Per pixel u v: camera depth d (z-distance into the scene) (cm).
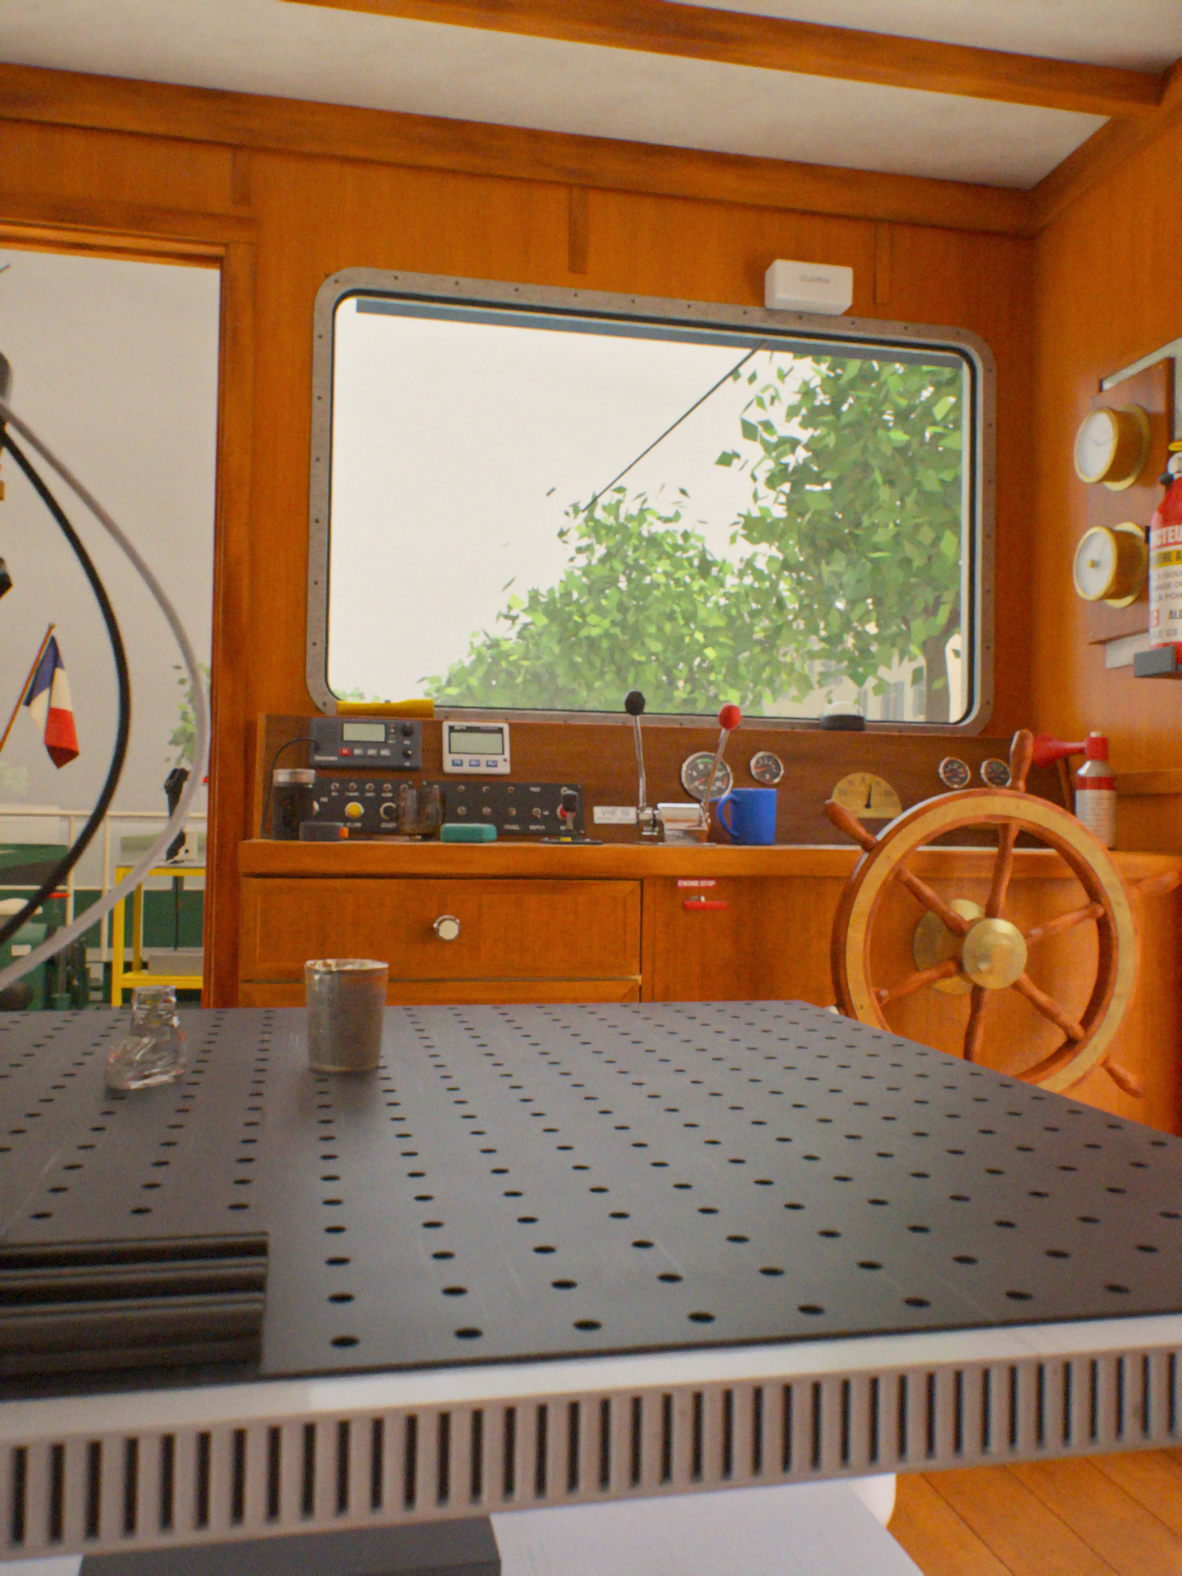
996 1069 204.9
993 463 264.8
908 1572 125.9
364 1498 48.5
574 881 189.9
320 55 223.3
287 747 221.1
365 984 110.7
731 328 256.9
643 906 193.9
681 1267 63.6
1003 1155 86.5
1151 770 226.1
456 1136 89.3
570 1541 130.4
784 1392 52.4
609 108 238.4
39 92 227.7
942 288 263.8
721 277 254.3
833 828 235.9
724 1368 52.5
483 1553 97.6
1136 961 197.8
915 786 242.5
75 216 229.2
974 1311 58.4
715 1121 95.1
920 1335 56.3
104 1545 46.4
